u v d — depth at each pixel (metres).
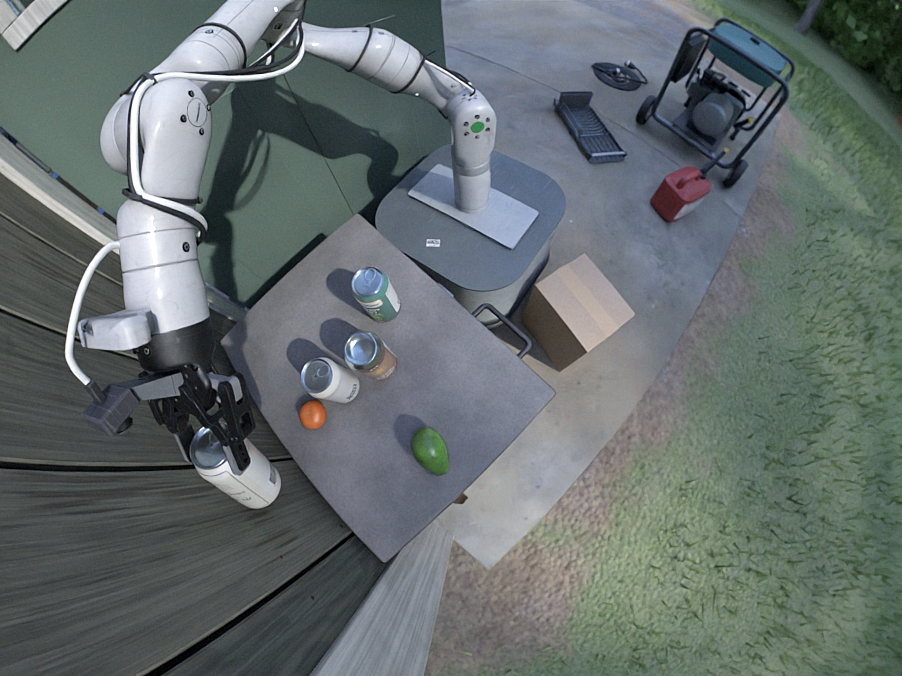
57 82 0.177
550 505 0.953
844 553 0.725
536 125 1.507
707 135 1.291
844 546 0.709
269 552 0.318
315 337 0.599
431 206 0.841
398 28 0.551
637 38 2.005
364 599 0.374
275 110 0.558
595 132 1.463
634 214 1.306
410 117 0.809
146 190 0.150
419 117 0.831
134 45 0.245
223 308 0.791
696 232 1.276
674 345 1.110
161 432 0.304
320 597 0.317
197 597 0.179
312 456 0.526
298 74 0.517
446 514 0.955
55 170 0.271
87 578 0.098
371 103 0.697
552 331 0.948
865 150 1.730
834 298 1.160
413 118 0.819
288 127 0.615
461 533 0.933
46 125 0.206
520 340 1.136
